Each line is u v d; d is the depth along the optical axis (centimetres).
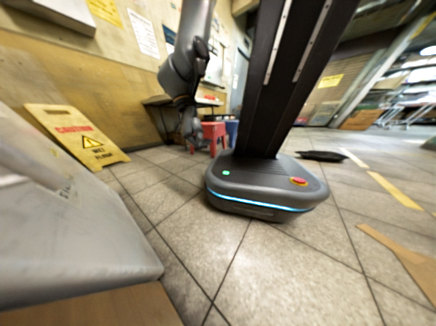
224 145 113.8
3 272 5.8
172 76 20.4
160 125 140.0
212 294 23.5
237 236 34.8
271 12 22.8
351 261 28.3
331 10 20.9
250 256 29.7
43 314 6.3
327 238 33.6
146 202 49.7
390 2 147.2
